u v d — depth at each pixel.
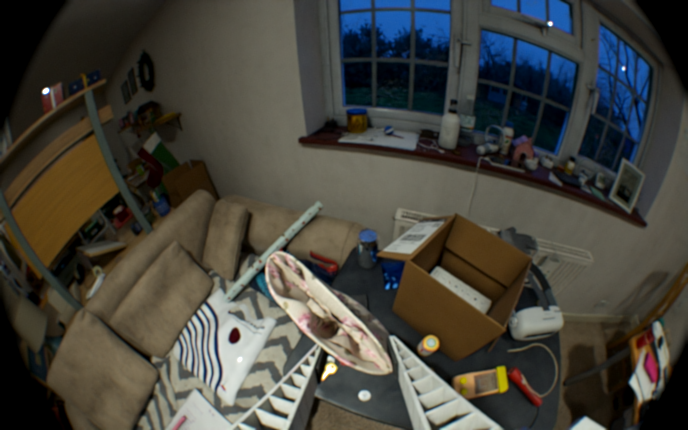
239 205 0.918
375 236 0.591
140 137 1.092
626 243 0.450
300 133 0.864
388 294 0.577
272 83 0.744
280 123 0.863
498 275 0.430
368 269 0.649
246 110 0.873
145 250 0.659
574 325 0.870
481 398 0.313
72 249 1.168
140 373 0.391
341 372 0.411
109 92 1.238
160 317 0.606
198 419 0.388
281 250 0.879
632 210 0.394
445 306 0.351
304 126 0.835
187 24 0.594
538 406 0.235
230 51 0.680
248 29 0.593
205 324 0.698
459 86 0.670
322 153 0.893
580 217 0.566
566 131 0.554
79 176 0.365
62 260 0.959
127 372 0.344
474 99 0.639
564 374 0.634
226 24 0.585
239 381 0.537
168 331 0.611
